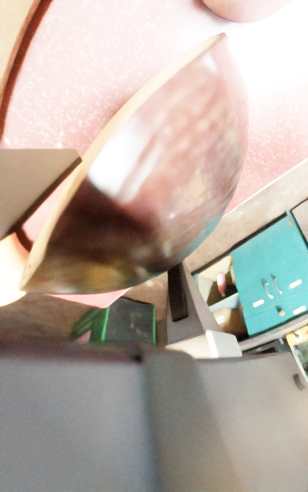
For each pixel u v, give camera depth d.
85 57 0.053
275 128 0.149
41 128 0.055
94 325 1.059
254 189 0.181
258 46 0.102
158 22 0.065
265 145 0.156
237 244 1.633
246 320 1.095
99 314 1.130
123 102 0.082
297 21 0.099
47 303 0.894
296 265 1.228
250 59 0.106
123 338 1.092
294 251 1.300
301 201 1.620
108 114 0.080
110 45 0.058
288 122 0.151
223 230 1.448
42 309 0.890
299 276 1.171
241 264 1.404
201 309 0.059
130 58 0.069
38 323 0.948
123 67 0.069
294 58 0.117
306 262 1.214
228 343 0.054
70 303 1.065
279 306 1.088
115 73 0.068
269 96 0.130
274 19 0.093
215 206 0.052
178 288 0.059
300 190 1.528
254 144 0.151
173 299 0.056
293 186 1.467
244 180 0.169
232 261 1.454
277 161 0.172
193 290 0.064
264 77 0.118
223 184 0.052
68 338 1.415
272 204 1.497
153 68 0.080
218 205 0.054
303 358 1.298
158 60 0.079
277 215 1.607
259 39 0.099
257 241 1.482
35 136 0.054
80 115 0.068
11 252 0.057
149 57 0.075
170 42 0.076
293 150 0.171
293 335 1.069
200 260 1.565
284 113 0.144
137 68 0.075
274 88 0.127
